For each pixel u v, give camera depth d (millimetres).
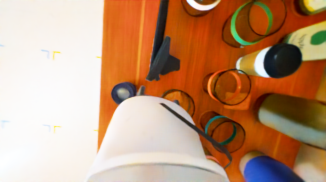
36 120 1221
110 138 64
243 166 331
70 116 1219
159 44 237
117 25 296
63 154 1279
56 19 1086
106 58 307
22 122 1223
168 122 73
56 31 1100
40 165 1295
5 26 1089
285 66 211
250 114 334
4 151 1267
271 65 209
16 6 1067
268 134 343
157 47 237
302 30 253
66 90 1180
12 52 1123
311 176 332
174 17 295
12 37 1104
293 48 207
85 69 1153
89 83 1173
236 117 334
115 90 240
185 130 76
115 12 292
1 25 1088
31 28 1094
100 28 1101
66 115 1217
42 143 1258
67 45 1119
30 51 1123
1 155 1273
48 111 1209
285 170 267
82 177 1322
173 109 86
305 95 327
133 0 288
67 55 1132
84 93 1186
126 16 293
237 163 355
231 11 294
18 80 1161
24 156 1278
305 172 345
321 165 315
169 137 64
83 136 1252
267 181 265
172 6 291
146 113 74
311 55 239
